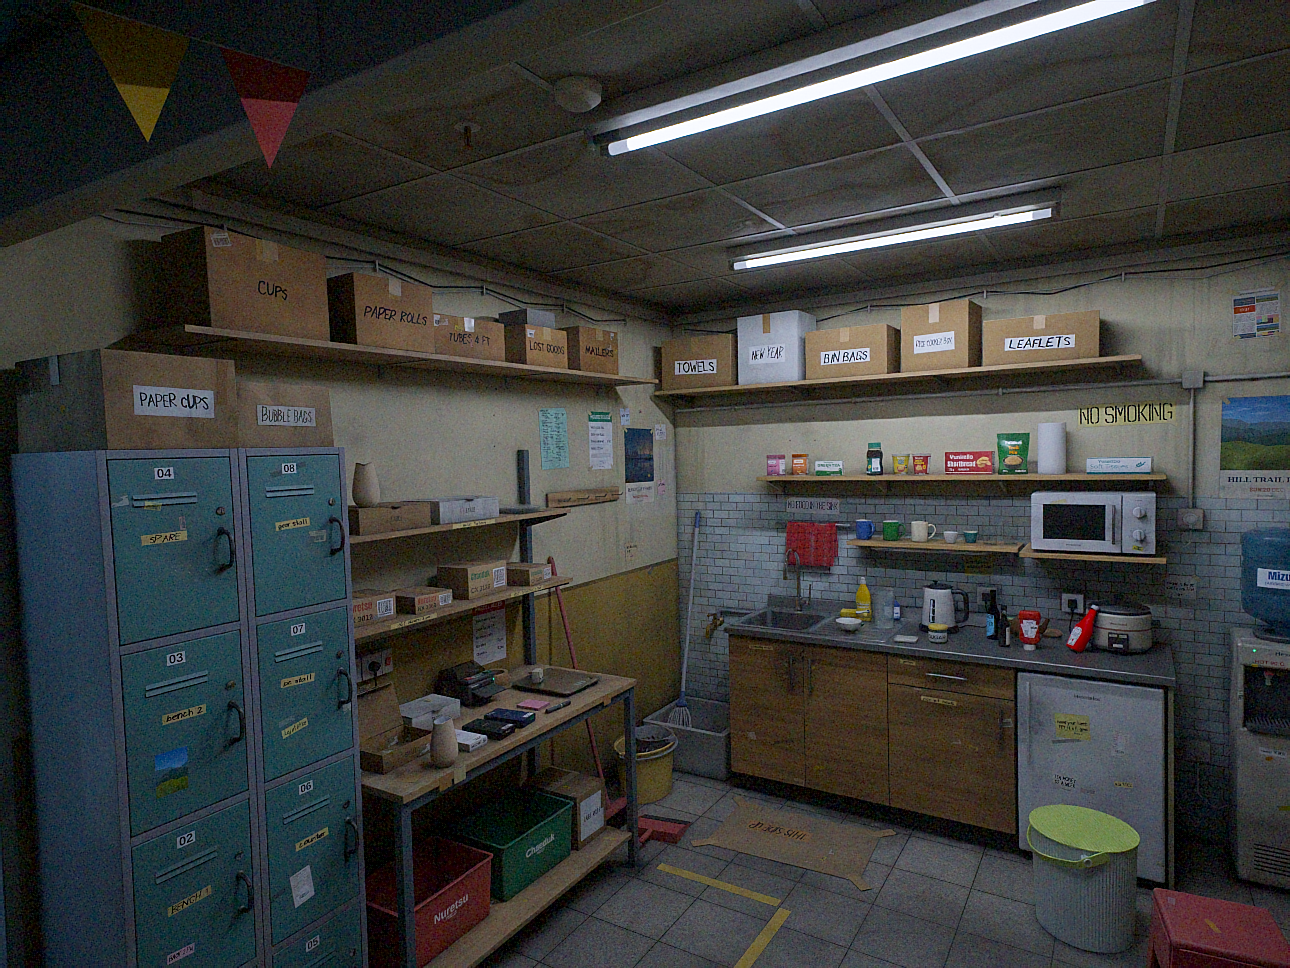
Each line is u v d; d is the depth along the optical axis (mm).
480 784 3311
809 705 3758
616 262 3457
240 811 1966
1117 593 3534
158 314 2210
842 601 4201
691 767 4208
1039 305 3620
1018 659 3237
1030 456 3680
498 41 1008
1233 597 3316
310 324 2357
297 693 2093
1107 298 3479
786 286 4096
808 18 1527
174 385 1833
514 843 2833
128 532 1742
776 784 3946
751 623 4137
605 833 3288
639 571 4368
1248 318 3228
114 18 916
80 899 1860
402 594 2740
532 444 3576
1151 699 3008
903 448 3985
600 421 4031
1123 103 1985
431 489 3062
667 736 4088
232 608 1941
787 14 1515
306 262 2345
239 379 2406
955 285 3776
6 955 1944
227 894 1943
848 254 3443
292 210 2554
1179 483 3386
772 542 4404
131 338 2140
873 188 2560
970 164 2372
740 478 4483
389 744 2581
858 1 1481
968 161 2346
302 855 2114
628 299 4249
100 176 1470
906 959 2683
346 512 2215
